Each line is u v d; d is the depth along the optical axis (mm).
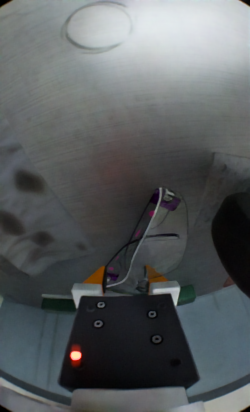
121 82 88
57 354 217
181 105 97
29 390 118
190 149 117
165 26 59
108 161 122
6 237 153
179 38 65
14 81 76
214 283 258
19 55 63
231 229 68
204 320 245
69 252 180
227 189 135
